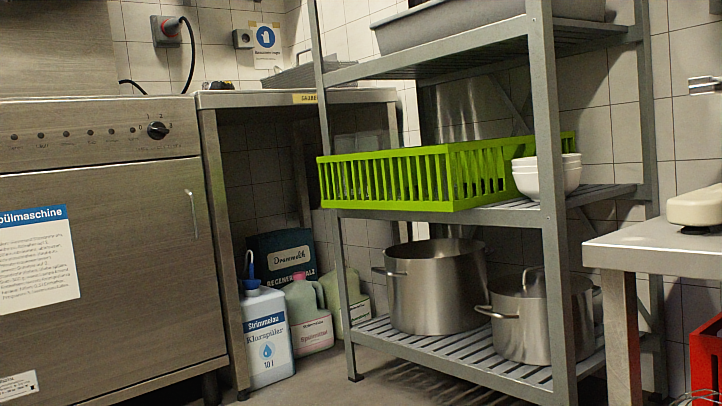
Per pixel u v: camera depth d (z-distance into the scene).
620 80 1.393
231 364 1.650
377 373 1.751
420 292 1.538
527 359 1.283
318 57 1.607
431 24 1.324
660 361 1.365
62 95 1.925
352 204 1.472
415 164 1.401
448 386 1.606
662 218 1.026
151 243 1.485
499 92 1.663
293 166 2.528
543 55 1.047
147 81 2.157
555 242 1.084
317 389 1.679
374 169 1.385
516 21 1.085
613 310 0.895
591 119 1.467
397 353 1.522
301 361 1.921
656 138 1.345
